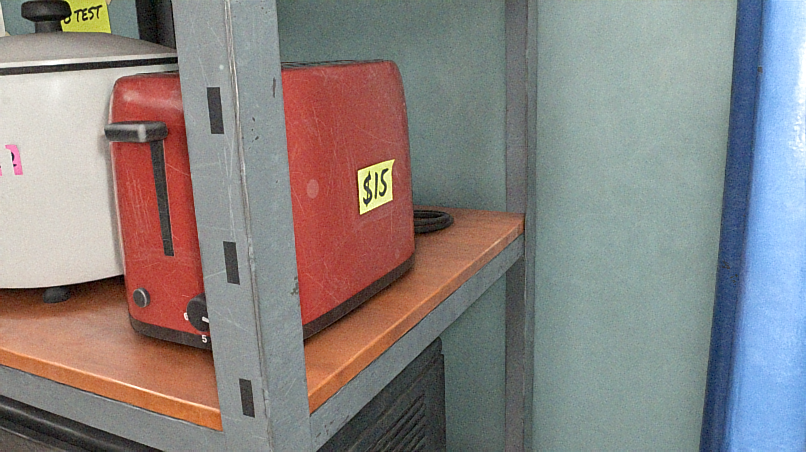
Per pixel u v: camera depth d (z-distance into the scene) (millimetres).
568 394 825
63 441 559
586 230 764
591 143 737
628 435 802
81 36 569
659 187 716
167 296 442
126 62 544
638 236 739
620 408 798
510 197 780
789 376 186
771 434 191
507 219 751
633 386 784
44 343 471
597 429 819
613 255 757
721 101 668
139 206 435
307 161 434
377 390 467
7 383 473
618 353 783
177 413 392
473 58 773
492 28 755
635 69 697
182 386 404
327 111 450
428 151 828
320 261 454
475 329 861
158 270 440
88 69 524
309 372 417
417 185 847
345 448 546
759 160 181
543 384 837
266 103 329
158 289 444
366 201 499
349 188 479
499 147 786
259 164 328
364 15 821
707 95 672
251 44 315
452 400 904
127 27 1001
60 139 521
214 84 314
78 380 430
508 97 751
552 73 737
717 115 673
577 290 786
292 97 419
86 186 537
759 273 185
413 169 844
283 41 883
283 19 875
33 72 504
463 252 641
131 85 425
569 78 730
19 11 1104
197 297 416
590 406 815
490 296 839
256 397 354
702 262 715
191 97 323
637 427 794
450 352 886
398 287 556
